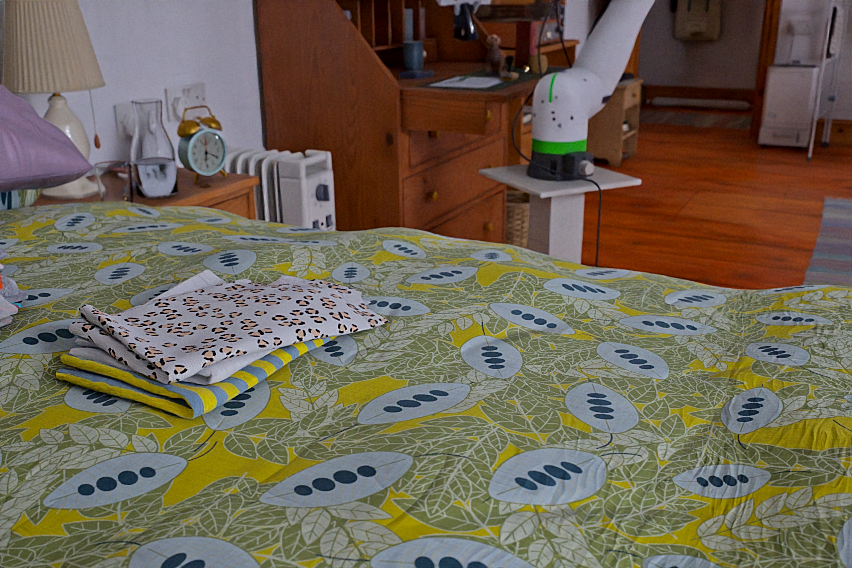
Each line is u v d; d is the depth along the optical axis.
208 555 0.449
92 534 0.484
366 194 2.477
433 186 2.617
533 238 2.237
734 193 4.345
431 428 0.571
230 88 2.442
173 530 0.476
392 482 0.509
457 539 0.461
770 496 0.525
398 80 2.537
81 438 0.572
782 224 3.806
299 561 0.444
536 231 2.219
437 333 0.740
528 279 0.877
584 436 0.577
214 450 0.566
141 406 0.613
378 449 0.549
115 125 2.092
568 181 2.105
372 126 2.399
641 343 0.755
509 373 0.675
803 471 0.543
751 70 6.861
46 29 1.657
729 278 3.141
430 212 2.624
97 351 0.662
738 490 0.537
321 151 2.257
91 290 0.834
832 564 0.456
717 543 0.487
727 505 0.522
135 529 0.482
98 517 0.500
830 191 4.363
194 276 0.816
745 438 0.595
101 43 2.020
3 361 0.671
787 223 3.820
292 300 0.739
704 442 0.594
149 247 0.992
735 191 4.384
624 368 0.696
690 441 0.594
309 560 0.444
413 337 0.731
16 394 0.634
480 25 2.993
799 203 4.145
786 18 5.429
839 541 0.474
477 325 0.762
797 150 5.369
